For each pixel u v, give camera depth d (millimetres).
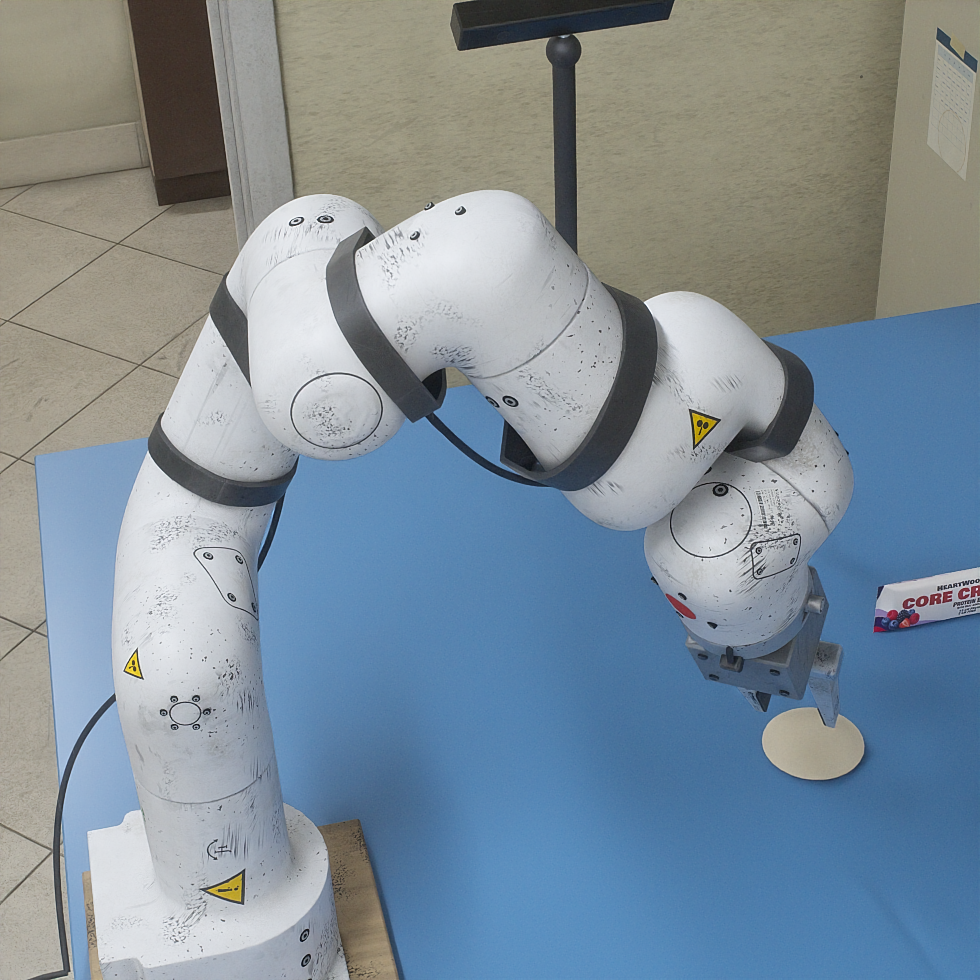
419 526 1522
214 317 1015
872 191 2523
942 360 1684
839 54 2388
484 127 2328
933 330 1723
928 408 1627
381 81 2258
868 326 1732
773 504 987
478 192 886
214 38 2222
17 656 2624
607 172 2407
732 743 1318
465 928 1197
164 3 3329
